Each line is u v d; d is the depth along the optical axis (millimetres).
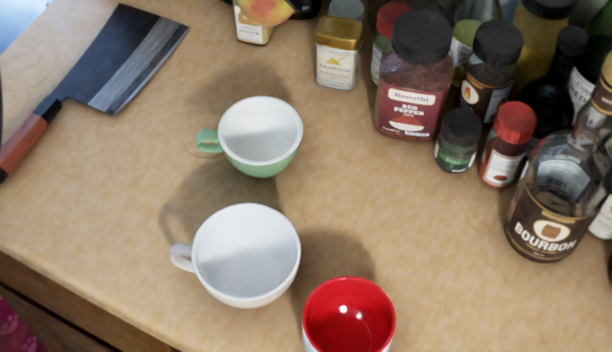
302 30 1011
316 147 908
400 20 803
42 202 868
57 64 983
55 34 1013
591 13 986
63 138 918
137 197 872
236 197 871
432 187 878
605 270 818
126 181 883
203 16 1027
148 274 819
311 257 830
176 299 803
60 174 889
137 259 829
